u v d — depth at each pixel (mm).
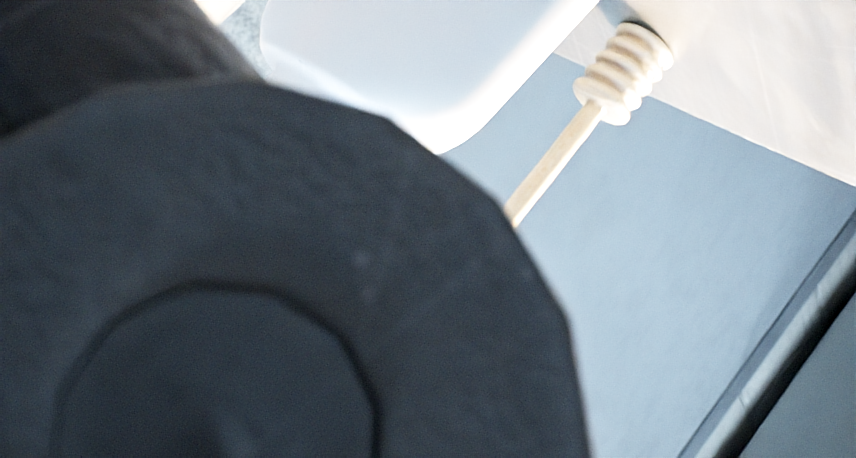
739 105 363
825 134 343
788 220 1600
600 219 1208
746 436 1907
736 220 1470
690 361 1571
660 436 1614
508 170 1041
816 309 1877
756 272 1601
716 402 1727
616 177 1193
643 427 1553
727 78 353
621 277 1305
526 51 175
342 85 171
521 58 175
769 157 1456
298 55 174
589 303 1276
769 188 1501
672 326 1473
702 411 1692
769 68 331
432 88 170
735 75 348
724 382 1705
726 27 328
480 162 1003
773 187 1509
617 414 1470
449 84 171
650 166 1236
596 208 1191
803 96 332
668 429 1624
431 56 171
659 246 1341
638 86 360
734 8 316
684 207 1343
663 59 362
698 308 1509
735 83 352
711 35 337
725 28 328
